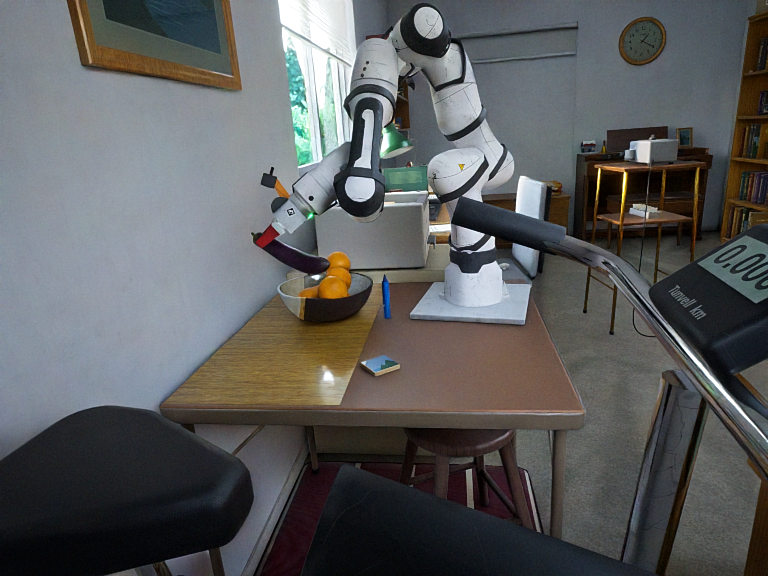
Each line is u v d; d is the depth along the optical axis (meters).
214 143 1.263
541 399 0.855
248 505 0.439
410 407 0.860
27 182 0.707
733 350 0.254
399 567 0.099
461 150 1.174
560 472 0.874
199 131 1.190
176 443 0.469
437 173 1.153
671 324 0.320
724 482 1.629
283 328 1.259
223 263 1.295
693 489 1.609
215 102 1.273
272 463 1.596
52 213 0.750
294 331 1.234
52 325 0.745
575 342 2.723
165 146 1.048
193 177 1.157
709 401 0.261
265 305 1.457
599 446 1.852
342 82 3.212
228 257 1.324
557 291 3.550
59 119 0.768
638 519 0.348
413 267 1.661
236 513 0.418
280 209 1.114
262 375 1.015
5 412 0.664
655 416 0.328
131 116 0.940
